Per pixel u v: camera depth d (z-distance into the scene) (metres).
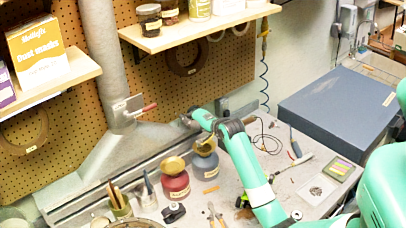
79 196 1.052
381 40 2.608
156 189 1.269
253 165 0.914
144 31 0.883
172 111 1.320
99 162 1.043
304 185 1.227
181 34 0.908
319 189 1.199
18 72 0.651
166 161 1.193
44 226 1.088
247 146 0.933
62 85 0.705
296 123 1.627
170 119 1.332
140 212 1.170
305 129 1.590
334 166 1.302
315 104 1.661
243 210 1.156
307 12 1.723
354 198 2.001
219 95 1.475
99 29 0.834
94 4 0.790
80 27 0.903
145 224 0.965
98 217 1.058
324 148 1.414
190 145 1.313
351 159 1.410
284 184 1.252
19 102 0.643
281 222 0.852
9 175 0.919
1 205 0.925
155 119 1.276
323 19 1.875
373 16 2.405
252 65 1.542
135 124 1.077
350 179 1.238
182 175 1.186
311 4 1.717
